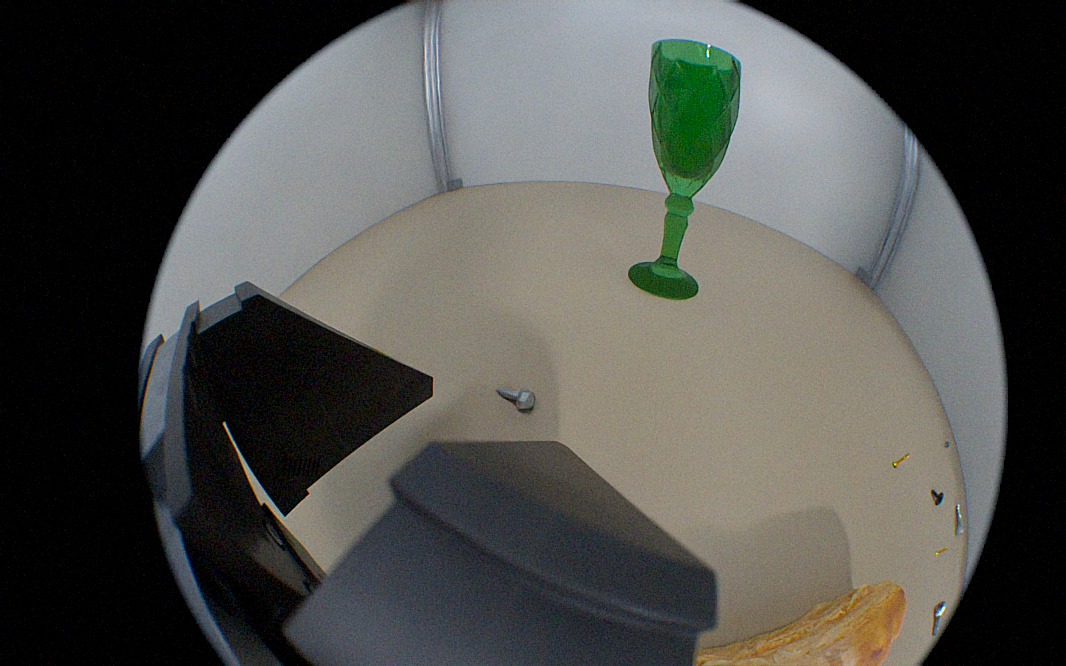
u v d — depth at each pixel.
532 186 0.520
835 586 0.068
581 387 0.142
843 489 0.100
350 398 0.069
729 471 0.113
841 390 0.144
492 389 0.141
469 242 0.276
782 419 0.130
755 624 0.069
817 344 0.176
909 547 0.058
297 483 0.052
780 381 0.147
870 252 0.315
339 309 0.209
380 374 0.080
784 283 0.244
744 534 0.095
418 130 0.401
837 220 0.327
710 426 0.128
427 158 0.502
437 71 0.249
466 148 0.513
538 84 0.324
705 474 0.113
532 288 0.201
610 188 0.500
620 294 0.196
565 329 0.170
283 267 0.283
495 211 0.366
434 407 0.134
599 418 0.131
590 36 0.170
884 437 0.116
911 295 0.215
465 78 0.296
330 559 0.080
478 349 0.160
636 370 0.149
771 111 0.206
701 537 0.096
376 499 0.102
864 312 0.250
